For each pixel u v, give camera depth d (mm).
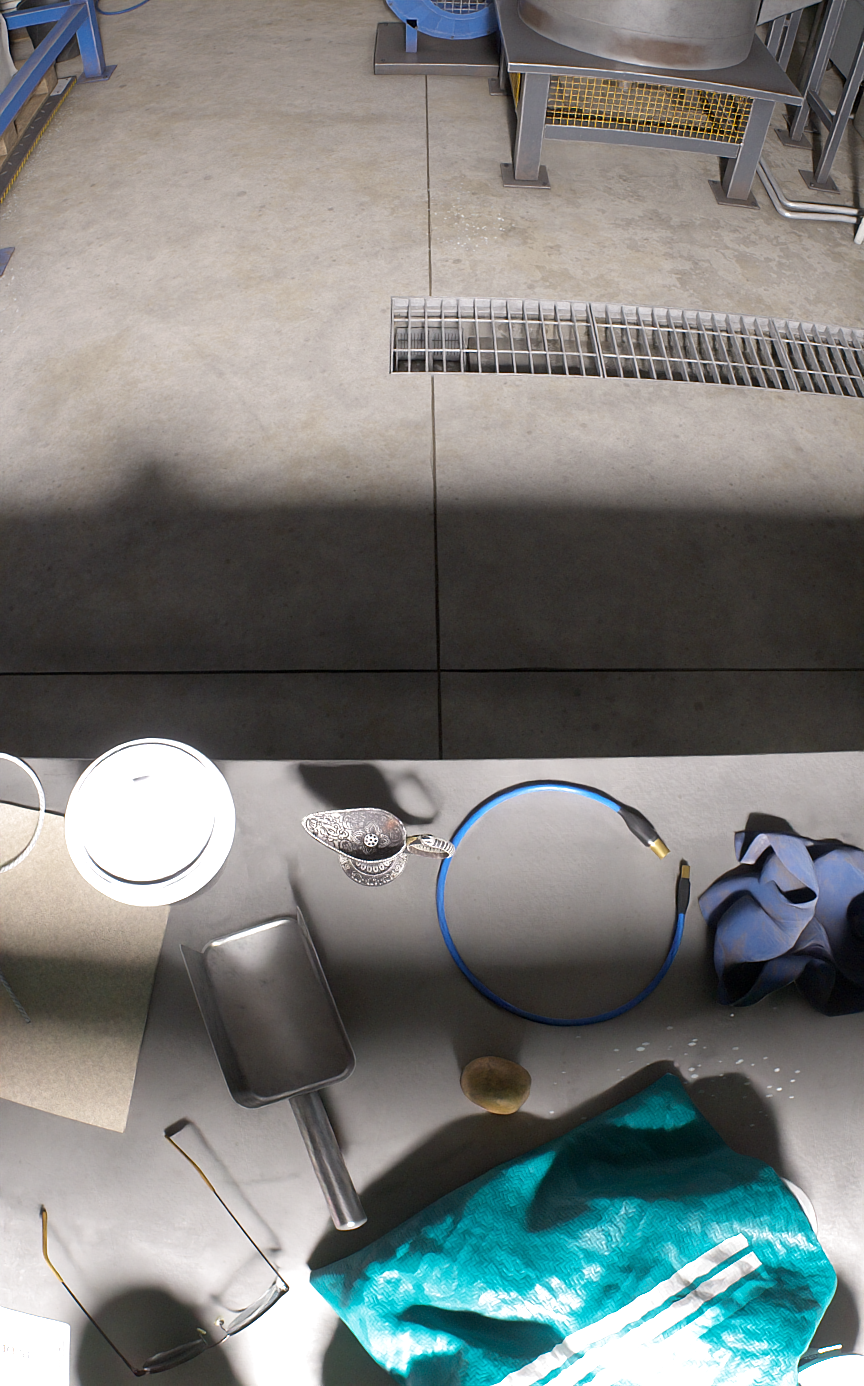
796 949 661
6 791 717
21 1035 624
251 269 2265
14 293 2234
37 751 1635
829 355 2344
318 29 3053
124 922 670
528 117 2282
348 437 1993
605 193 2492
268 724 1679
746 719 1715
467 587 1825
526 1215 545
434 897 695
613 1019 655
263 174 2492
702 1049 645
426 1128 615
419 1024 650
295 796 727
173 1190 583
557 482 1954
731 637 1796
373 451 1976
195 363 2095
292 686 1715
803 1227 523
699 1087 631
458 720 1696
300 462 1957
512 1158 606
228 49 2964
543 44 2143
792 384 2149
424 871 704
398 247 2318
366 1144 608
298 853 706
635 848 717
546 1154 586
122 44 3036
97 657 1729
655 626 1800
